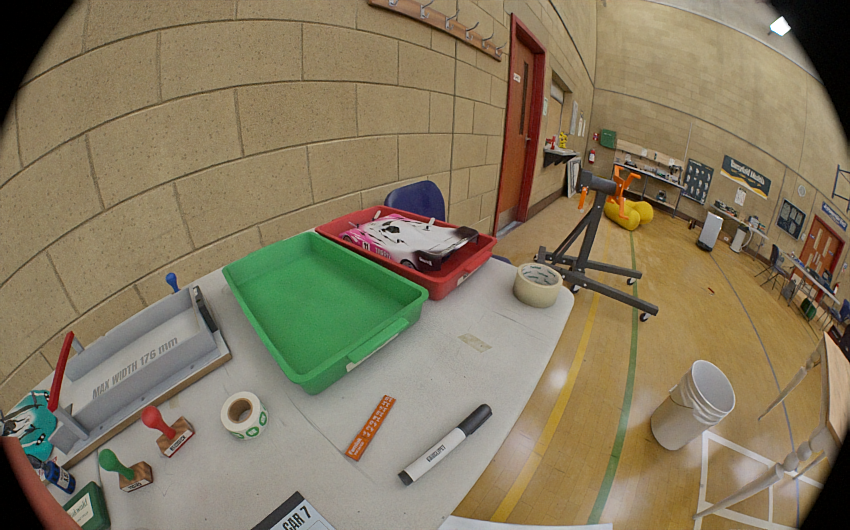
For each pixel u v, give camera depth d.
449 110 1.223
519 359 0.372
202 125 0.467
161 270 0.520
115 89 0.211
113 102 0.225
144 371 0.233
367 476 0.231
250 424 0.241
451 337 0.412
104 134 0.245
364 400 0.313
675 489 0.552
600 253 2.381
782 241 2.346
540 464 0.815
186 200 0.522
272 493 0.197
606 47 3.830
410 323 0.420
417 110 1.062
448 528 0.290
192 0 0.221
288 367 0.284
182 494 0.158
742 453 0.498
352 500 0.206
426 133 1.179
